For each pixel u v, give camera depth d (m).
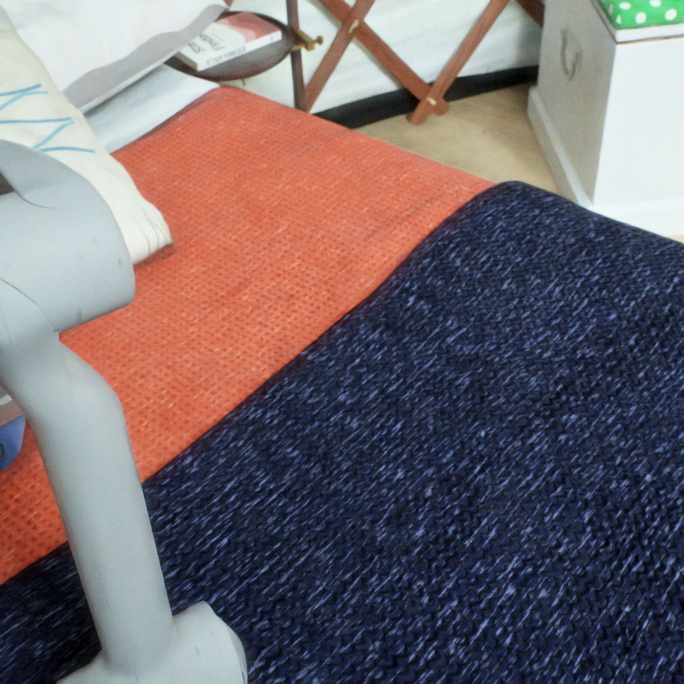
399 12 2.503
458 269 1.188
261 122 1.474
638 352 1.077
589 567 0.885
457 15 2.575
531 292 1.157
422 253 1.212
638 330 1.102
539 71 2.577
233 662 0.696
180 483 0.968
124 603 0.610
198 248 1.275
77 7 1.410
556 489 0.948
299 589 0.881
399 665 0.825
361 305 1.147
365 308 1.143
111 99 1.558
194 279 1.232
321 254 1.251
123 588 0.602
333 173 1.368
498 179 2.458
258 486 0.965
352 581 0.884
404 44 2.562
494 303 1.146
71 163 1.183
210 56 1.959
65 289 0.454
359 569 0.893
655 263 1.184
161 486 0.967
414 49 2.581
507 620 0.851
